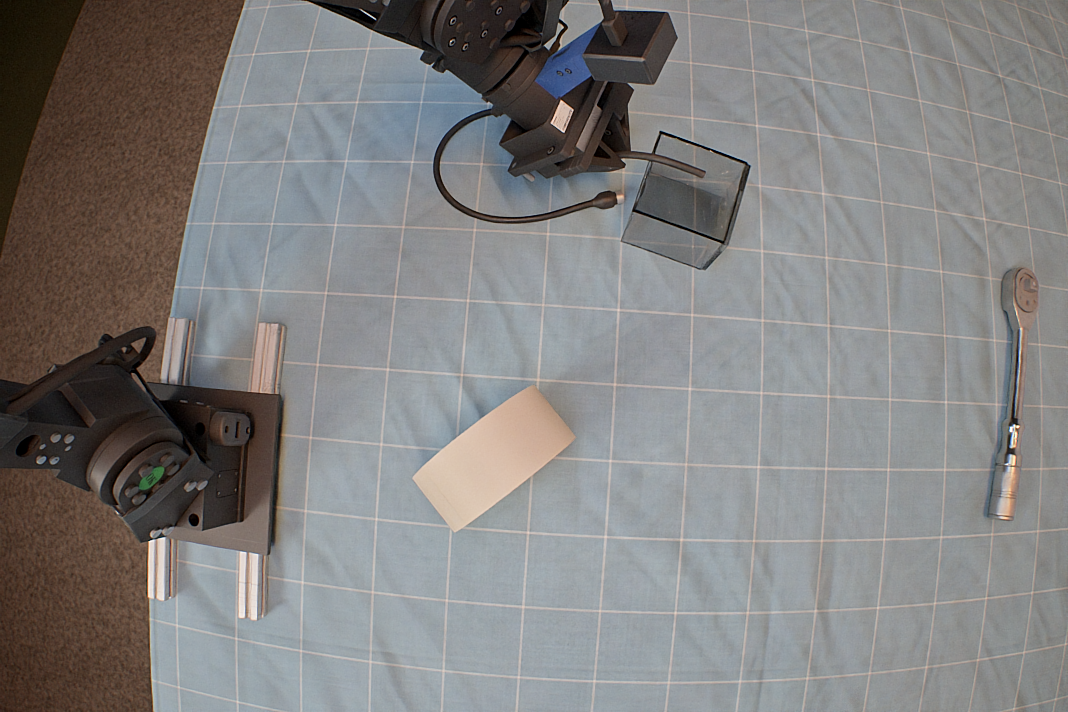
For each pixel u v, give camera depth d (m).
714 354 0.526
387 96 0.561
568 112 0.410
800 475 0.511
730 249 0.539
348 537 0.504
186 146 1.505
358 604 0.495
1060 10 0.592
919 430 0.515
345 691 0.484
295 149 0.554
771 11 0.577
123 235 1.470
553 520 0.506
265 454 0.487
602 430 0.517
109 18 1.581
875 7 0.581
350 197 0.546
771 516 0.506
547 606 0.496
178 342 0.507
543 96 0.408
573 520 0.506
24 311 1.441
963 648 0.485
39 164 1.507
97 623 1.320
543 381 0.522
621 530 0.505
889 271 0.537
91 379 0.311
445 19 0.292
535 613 0.495
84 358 0.258
